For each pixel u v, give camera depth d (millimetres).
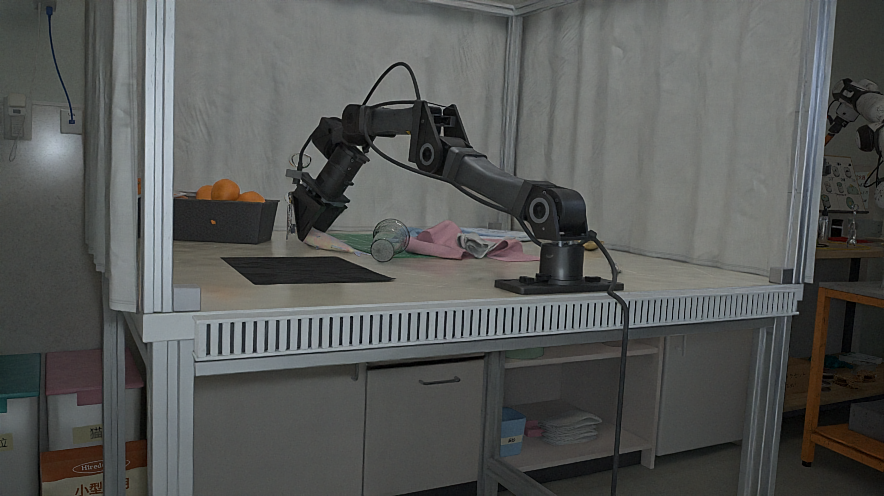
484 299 976
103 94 1019
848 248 3127
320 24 1827
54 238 2186
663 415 2680
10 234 2130
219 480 1907
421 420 2175
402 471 2164
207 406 1871
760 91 1383
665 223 1600
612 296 986
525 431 2687
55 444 1858
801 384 3176
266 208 1501
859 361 3549
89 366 2052
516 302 975
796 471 2713
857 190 3852
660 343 2630
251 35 1753
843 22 3788
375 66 1908
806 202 1266
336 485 2068
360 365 2061
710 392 2785
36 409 1837
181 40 1681
